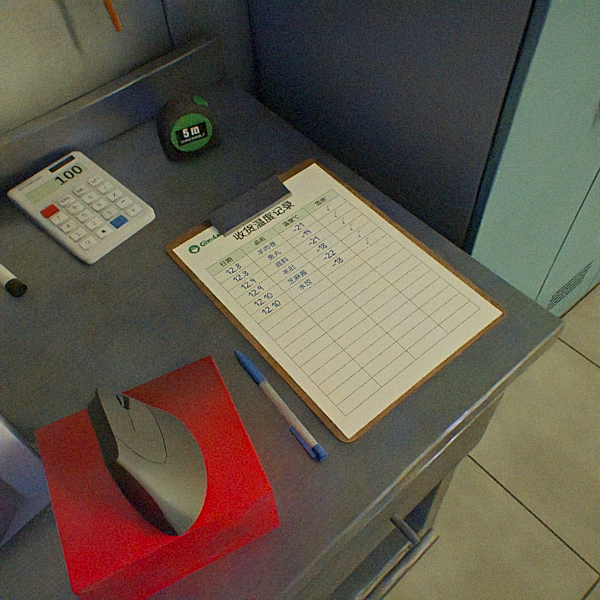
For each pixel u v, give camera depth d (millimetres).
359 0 730
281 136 831
